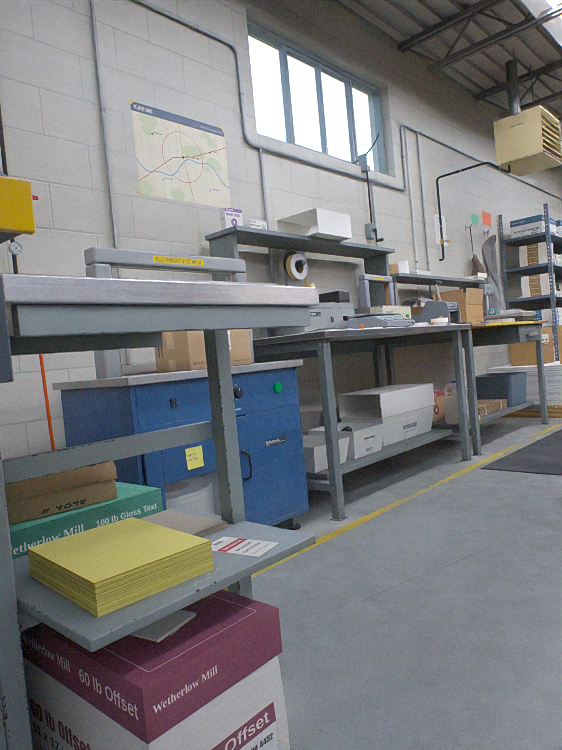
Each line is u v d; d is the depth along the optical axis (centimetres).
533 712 113.8
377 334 280.5
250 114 331.0
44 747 107.5
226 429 122.5
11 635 90.5
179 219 288.7
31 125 234.2
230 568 96.7
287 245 329.4
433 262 490.9
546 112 485.6
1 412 219.9
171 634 96.8
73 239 245.5
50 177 239.2
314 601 174.0
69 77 247.8
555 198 757.7
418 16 431.9
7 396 221.9
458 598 167.1
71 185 246.0
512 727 110.0
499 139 495.5
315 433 308.7
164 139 284.0
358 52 419.5
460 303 407.7
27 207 78.4
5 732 89.4
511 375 443.5
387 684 127.8
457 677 128.0
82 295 72.6
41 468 96.4
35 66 236.7
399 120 459.4
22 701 91.3
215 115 310.6
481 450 384.0
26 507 128.8
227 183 314.6
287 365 241.2
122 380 185.7
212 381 123.2
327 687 128.7
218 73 313.8
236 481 123.9
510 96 507.9
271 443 235.1
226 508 123.6
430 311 386.9
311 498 298.4
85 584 84.5
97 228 254.3
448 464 349.9
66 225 243.4
